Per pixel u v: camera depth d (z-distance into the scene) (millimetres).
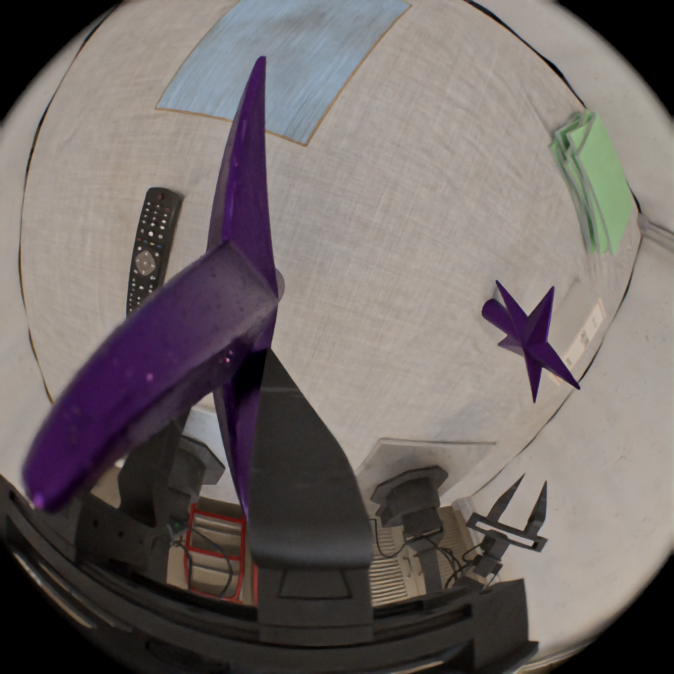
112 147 167
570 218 287
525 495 570
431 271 318
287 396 67
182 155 205
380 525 1180
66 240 207
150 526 50
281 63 162
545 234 302
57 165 136
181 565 972
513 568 453
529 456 637
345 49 158
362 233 285
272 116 201
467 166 249
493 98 192
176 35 92
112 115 138
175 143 194
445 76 180
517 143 227
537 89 166
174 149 198
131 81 117
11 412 166
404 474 536
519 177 255
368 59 169
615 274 359
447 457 541
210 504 1519
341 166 243
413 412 451
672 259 192
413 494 519
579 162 185
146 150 188
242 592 938
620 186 188
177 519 304
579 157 176
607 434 380
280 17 115
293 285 307
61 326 268
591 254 306
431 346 379
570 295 354
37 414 281
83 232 212
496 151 236
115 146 168
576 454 468
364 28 137
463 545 1133
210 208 245
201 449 411
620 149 167
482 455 579
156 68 120
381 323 348
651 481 160
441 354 390
